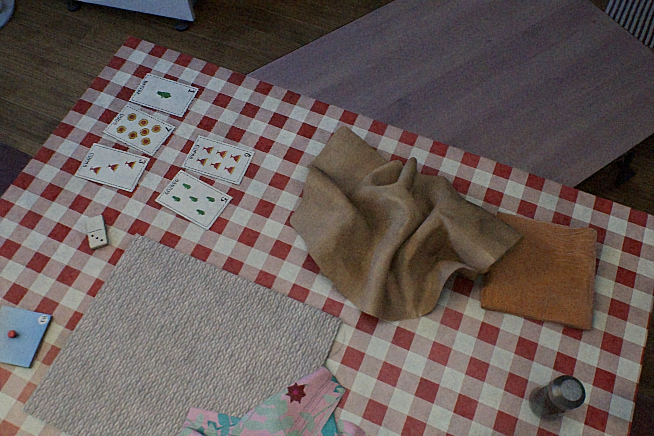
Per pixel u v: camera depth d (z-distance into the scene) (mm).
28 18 2059
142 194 849
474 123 1369
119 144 890
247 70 1946
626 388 719
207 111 919
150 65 963
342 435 690
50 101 1886
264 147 887
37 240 814
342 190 849
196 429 691
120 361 731
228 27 2037
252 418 685
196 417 698
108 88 941
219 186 855
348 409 708
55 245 811
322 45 1484
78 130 902
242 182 858
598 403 711
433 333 752
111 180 858
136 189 853
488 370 729
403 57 1465
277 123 908
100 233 810
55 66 1955
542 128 1362
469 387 720
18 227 824
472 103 1397
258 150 884
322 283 784
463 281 785
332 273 770
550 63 1455
